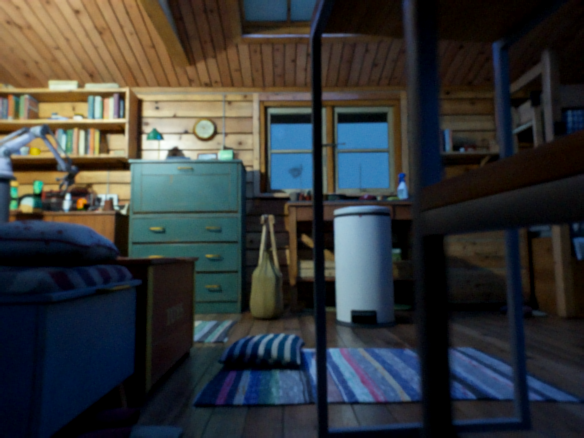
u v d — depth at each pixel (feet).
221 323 7.975
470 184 0.969
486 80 11.058
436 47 1.278
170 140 11.074
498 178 0.864
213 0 8.607
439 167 1.245
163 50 9.899
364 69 10.595
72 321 2.590
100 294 2.979
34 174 10.963
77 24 9.146
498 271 9.535
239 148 11.074
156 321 4.074
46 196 10.256
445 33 3.239
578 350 5.678
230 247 9.526
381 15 2.985
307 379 4.368
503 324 7.706
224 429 3.186
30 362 2.281
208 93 11.171
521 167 0.793
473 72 10.760
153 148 11.051
